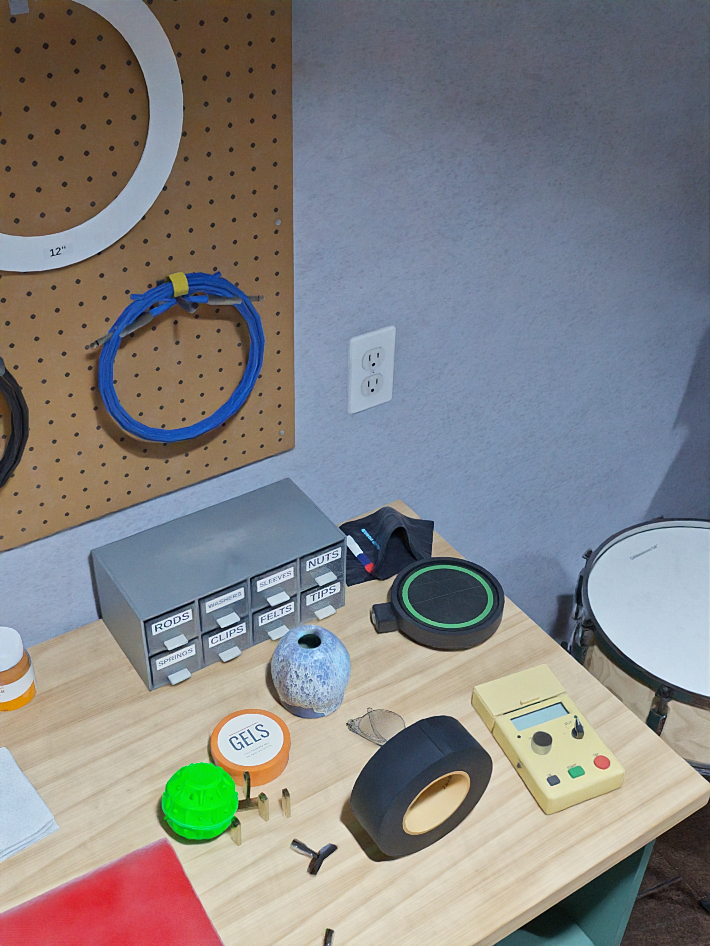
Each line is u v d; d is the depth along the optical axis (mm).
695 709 1398
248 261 1191
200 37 1024
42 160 1001
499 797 1150
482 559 1778
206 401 1262
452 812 1089
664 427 1879
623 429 1810
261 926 1026
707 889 2047
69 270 1076
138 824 1111
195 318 1192
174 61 1011
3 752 1165
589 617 1487
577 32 1298
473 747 1042
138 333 1161
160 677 1265
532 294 1502
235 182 1129
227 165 1113
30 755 1176
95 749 1185
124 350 1162
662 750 1205
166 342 1187
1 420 1122
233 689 1259
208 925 1021
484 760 1069
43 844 1089
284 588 1308
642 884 2053
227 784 1083
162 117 1034
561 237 1474
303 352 1323
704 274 1707
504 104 1293
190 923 1022
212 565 1254
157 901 1037
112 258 1096
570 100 1350
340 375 1378
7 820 1103
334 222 1245
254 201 1155
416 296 1380
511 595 1888
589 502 1871
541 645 1328
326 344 1337
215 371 1247
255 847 1094
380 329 1373
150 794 1141
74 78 978
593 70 1345
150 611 1192
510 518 1761
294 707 1215
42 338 1099
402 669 1291
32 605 1293
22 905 1024
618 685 1466
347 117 1179
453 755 1027
